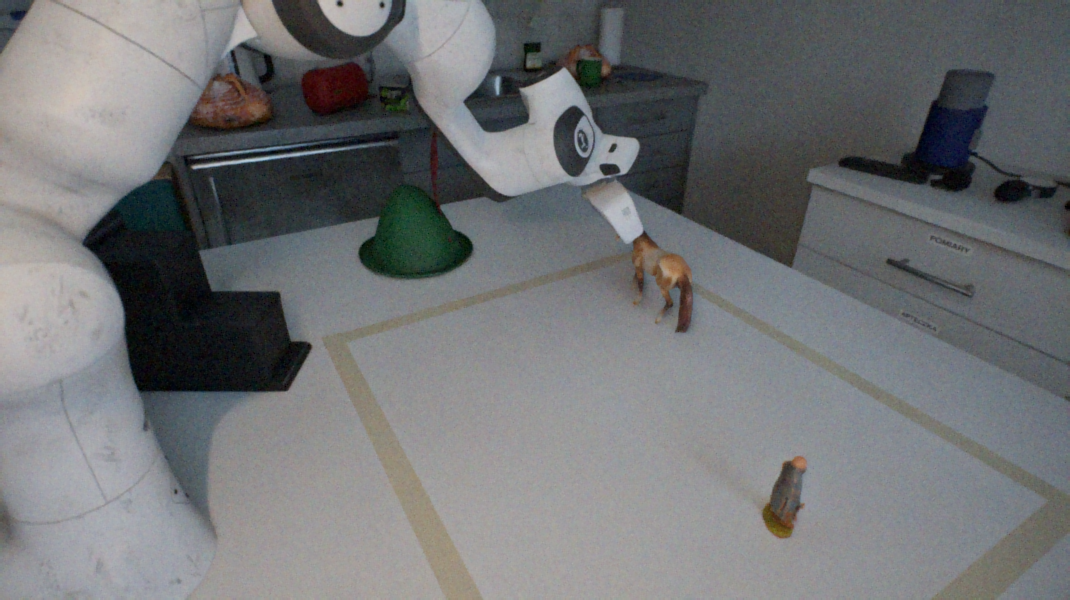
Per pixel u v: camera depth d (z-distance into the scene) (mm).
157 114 419
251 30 478
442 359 880
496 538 608
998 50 1389
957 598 558
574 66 2163
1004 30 1370
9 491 439
